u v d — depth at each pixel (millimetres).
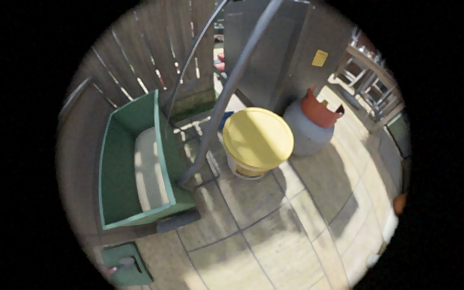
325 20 151
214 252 421
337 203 521
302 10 140
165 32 266
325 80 493
